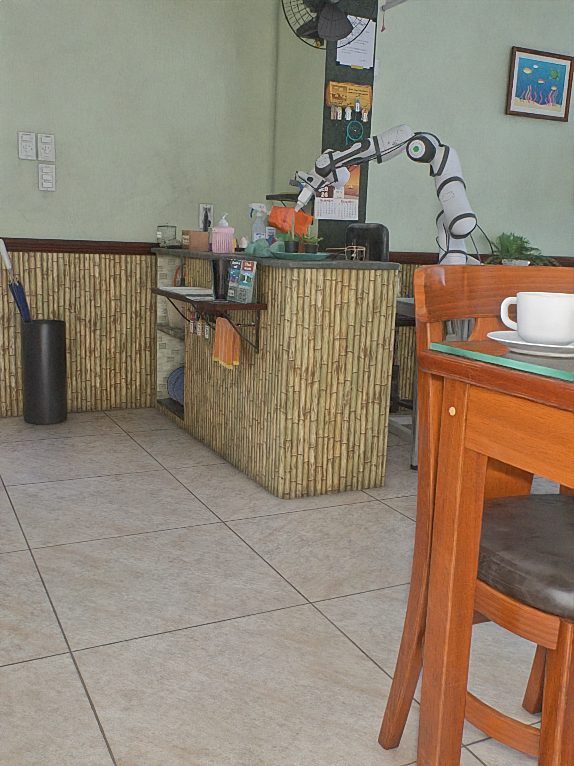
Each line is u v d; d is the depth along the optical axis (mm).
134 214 3829
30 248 3626
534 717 1516
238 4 3868
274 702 1528
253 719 1473
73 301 3771
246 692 1558
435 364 948
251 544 2303
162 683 1579
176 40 3765
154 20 3702
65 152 3632
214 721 1463
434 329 1247
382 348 2771
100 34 3606
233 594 1978
